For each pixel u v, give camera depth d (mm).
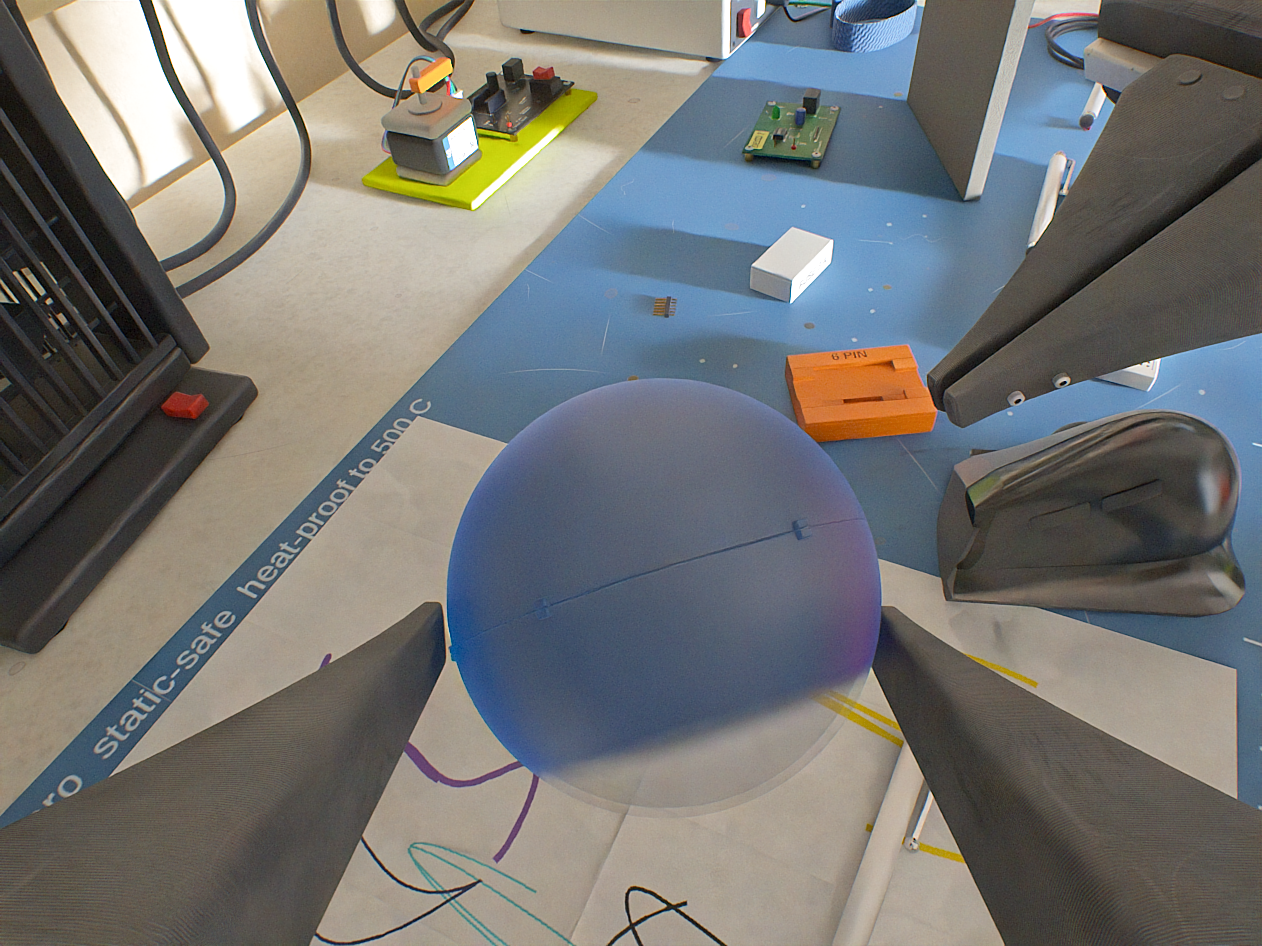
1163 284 168
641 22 617
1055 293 182
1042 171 484
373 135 585
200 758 93
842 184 491
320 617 314
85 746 288
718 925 234
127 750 285
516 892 244
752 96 576
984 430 353
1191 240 170
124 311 348
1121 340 174
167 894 71
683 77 609
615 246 466
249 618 316
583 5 631
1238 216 167
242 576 332
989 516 262
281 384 412
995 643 285
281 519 353
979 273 424
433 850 254
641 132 557
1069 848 79
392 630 133
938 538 313
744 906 237
